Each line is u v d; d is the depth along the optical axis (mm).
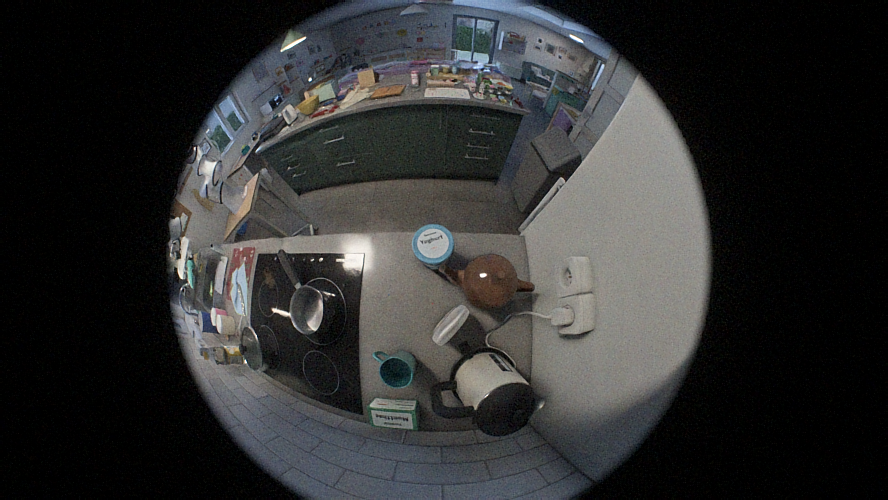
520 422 202
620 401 100
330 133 995
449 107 907
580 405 187
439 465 210
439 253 406
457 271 443
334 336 440
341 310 464
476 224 1567
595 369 189
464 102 840
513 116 916
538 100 2658
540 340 408
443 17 1370
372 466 177
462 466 203
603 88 462
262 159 1607
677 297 57
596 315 223
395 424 315
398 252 523
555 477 86
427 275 505
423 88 890
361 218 1576
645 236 122
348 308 466
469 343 451
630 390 91
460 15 1267
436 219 1575
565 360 285
